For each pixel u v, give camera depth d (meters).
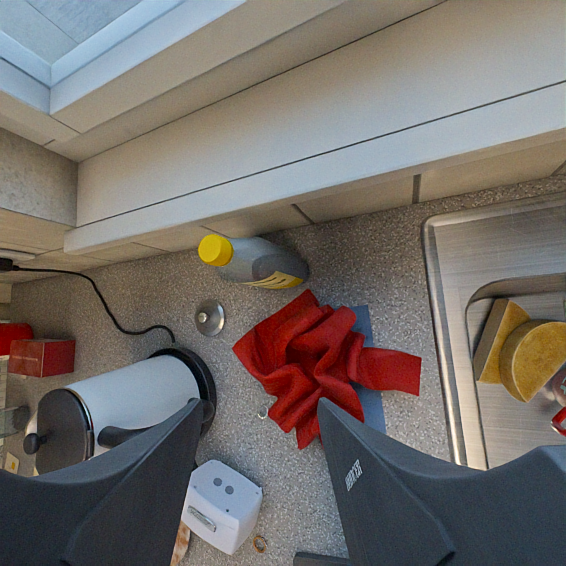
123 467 0.067
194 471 0.461
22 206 0.371
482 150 0.226
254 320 0.508
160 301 0.604
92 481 0.055
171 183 0.357
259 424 0.486
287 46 0.276
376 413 0.413
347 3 0.242
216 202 0.325
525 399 0.429
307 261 0.478
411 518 0.060
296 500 0.449
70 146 0.404
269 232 0.511
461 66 0.234
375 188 0.360
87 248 0.420
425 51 0.247
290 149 0.292
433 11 0.247
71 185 0.431
